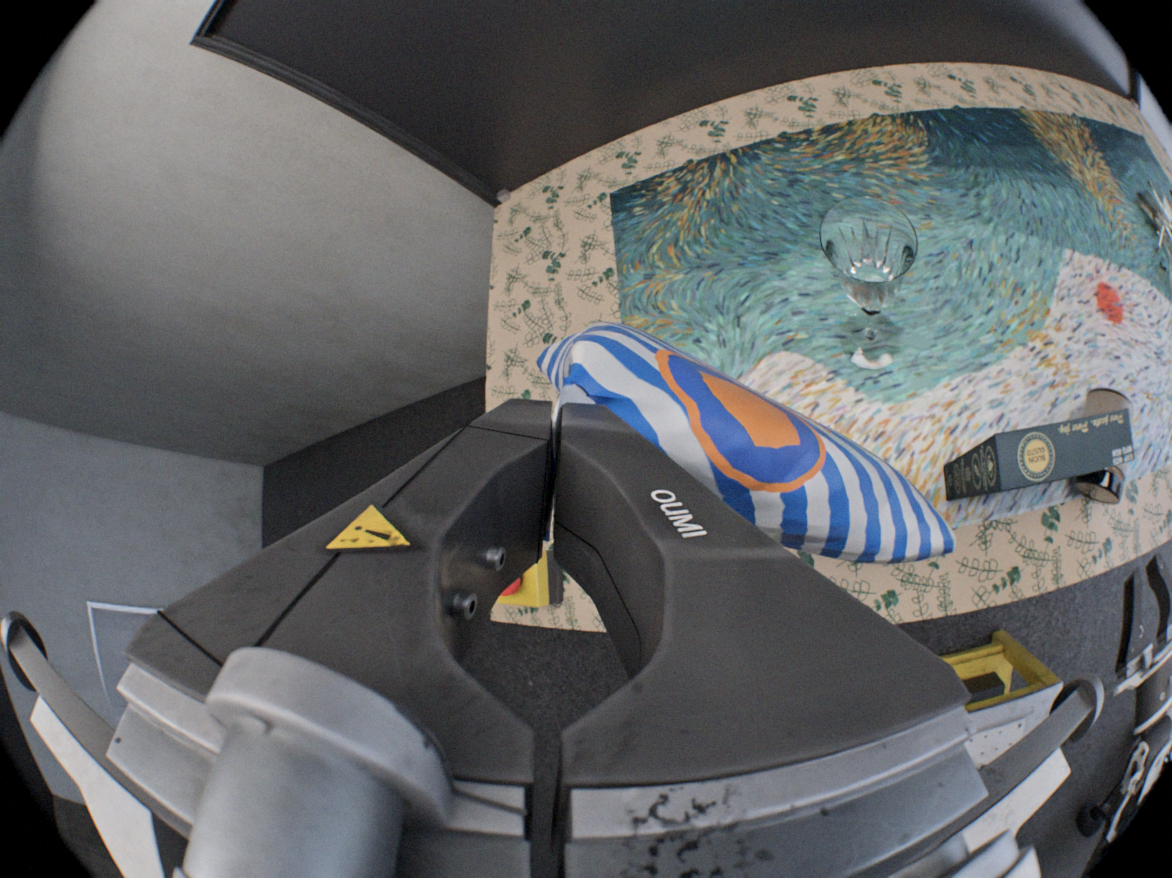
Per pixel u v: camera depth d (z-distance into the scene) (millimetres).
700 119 560
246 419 2005
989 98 295
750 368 480
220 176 550
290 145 555
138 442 2152
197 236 681
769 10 355
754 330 483
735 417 120
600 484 71
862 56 390
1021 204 294
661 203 575
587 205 649
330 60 385
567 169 689
